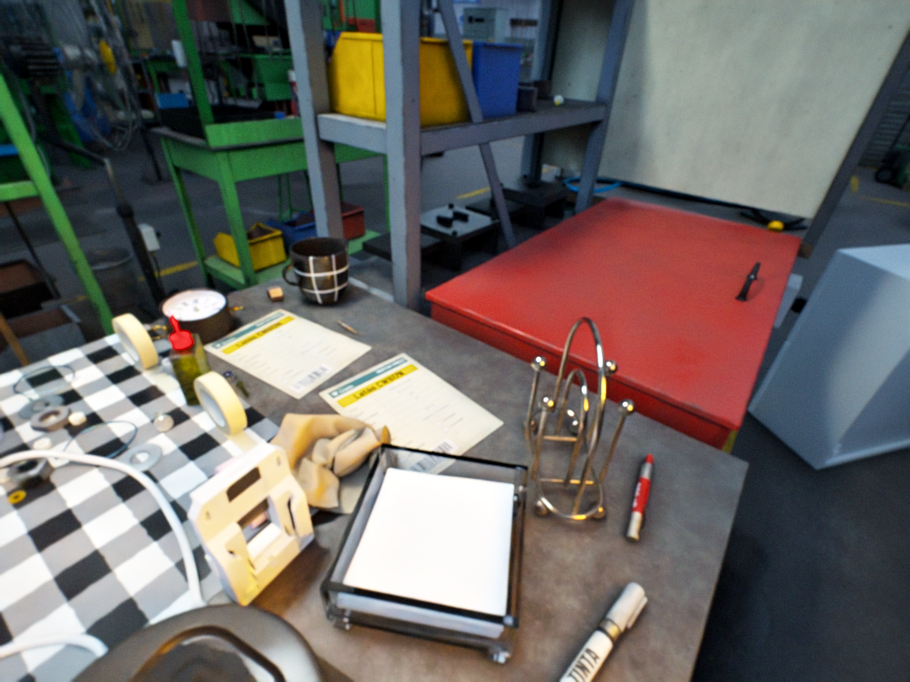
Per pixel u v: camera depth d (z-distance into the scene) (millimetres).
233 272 2373
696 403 583
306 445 515
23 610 370
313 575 407
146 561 409
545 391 644
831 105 1044
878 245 3947
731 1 1071
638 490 493
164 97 5146
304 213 2706
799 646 1192
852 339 1541
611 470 528
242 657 296
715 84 1157
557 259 958
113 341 681
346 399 604
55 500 456
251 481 353
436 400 612
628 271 925
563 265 933
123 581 393
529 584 411
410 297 864
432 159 5857
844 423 1598
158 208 3748
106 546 419
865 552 1434
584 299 811
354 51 751
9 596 378
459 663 356
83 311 2368
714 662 1150
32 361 1900
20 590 383
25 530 427
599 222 1181
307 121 813
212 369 645
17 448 508
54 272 2712
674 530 466
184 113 2132
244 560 372
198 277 2758
